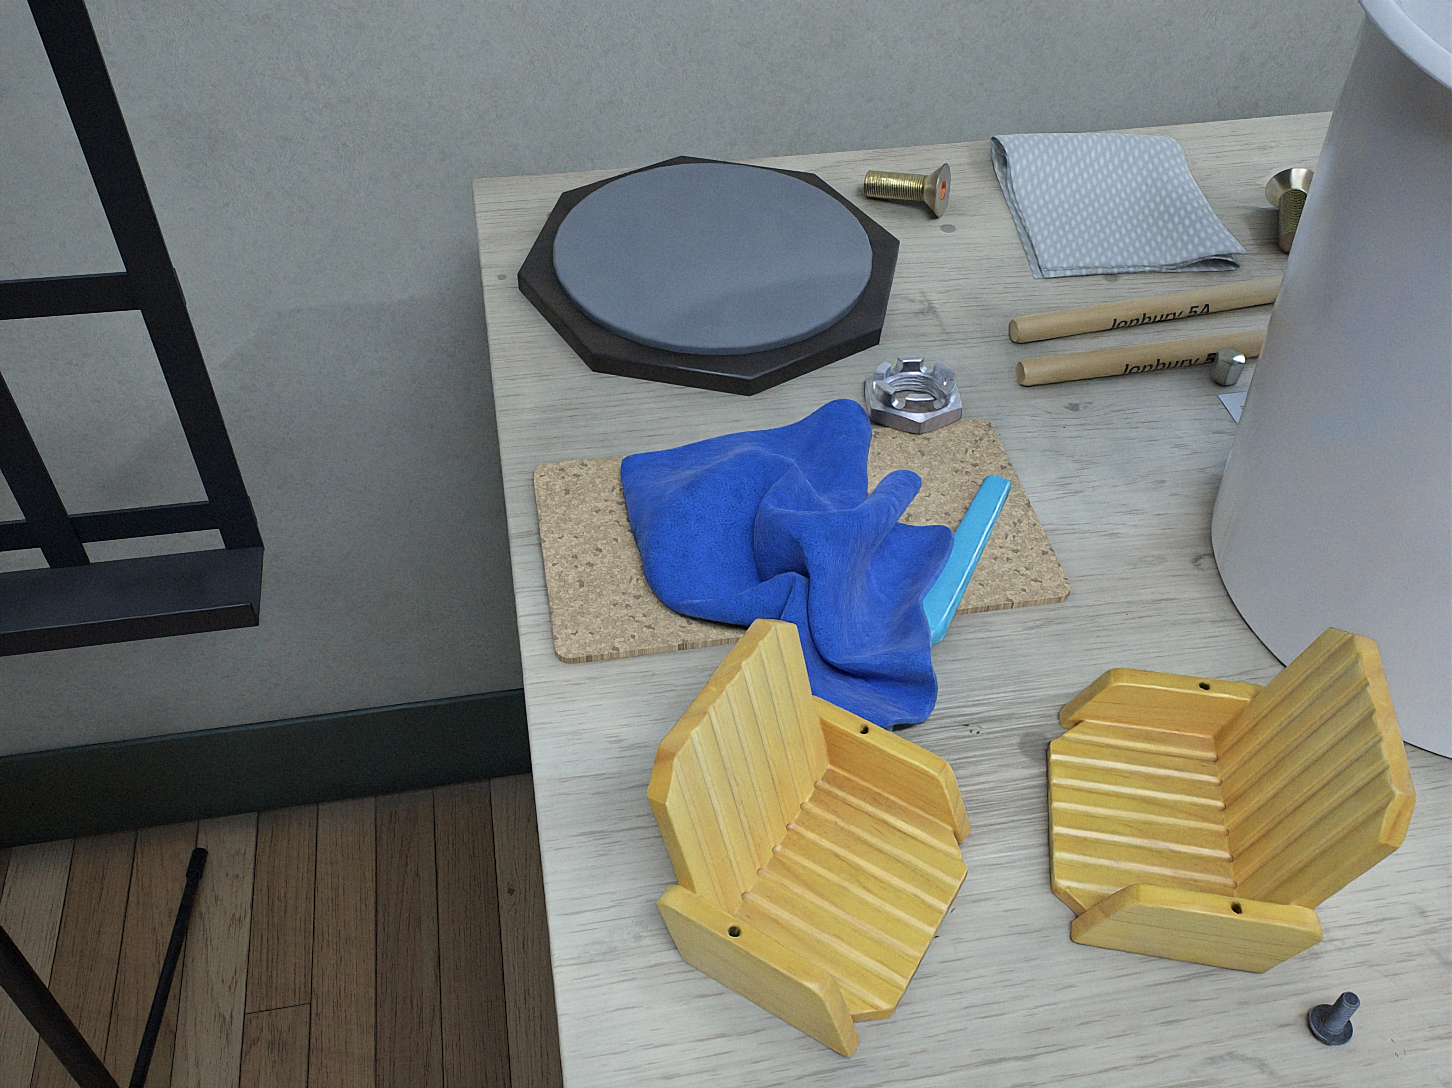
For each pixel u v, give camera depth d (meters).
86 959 1.253
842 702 0.527
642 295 0.719
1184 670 0.572
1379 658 0.463
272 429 1.028
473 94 0.864
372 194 0.902
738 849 0.473
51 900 1.294
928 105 0.929
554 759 0.533
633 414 0.679
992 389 0.699
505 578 1.193
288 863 1.325
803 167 0.847
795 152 0.936
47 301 0.507
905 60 0.902
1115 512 0.638
